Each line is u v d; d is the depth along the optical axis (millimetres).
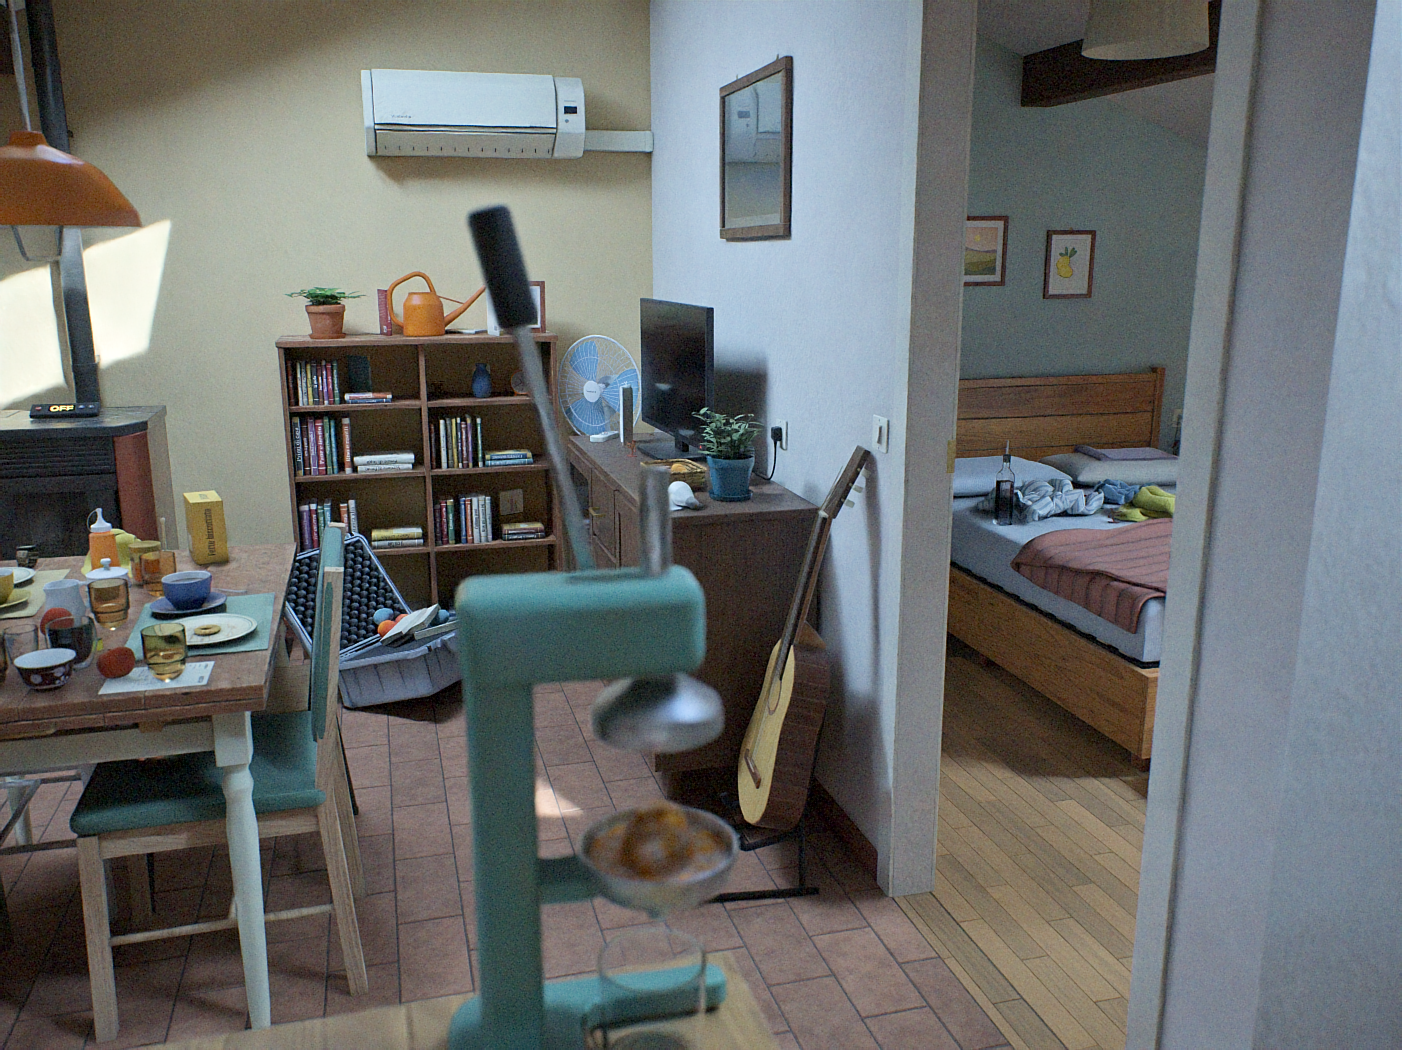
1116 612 3539
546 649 756
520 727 774
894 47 2520
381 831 3146
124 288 4301
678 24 4178
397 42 4358
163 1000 2446
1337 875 1611
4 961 2583
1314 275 1442
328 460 4359
